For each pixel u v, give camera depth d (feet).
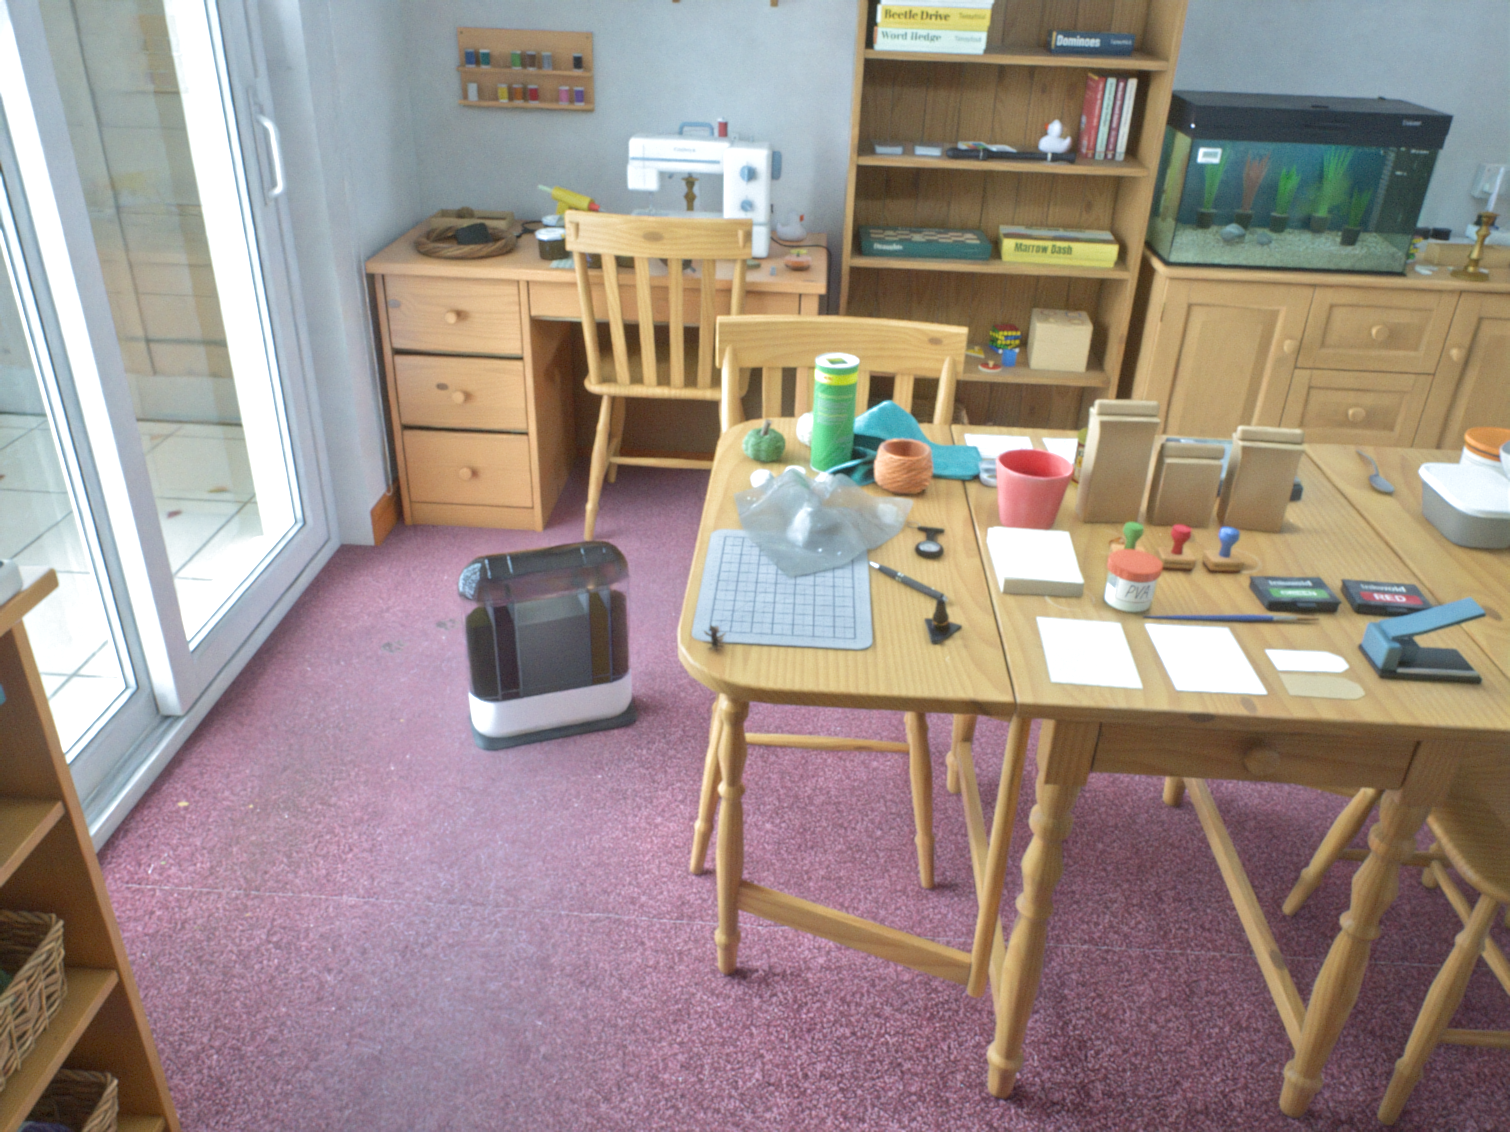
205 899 6.715
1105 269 10.264
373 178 10.028
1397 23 10.115
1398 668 4.608
